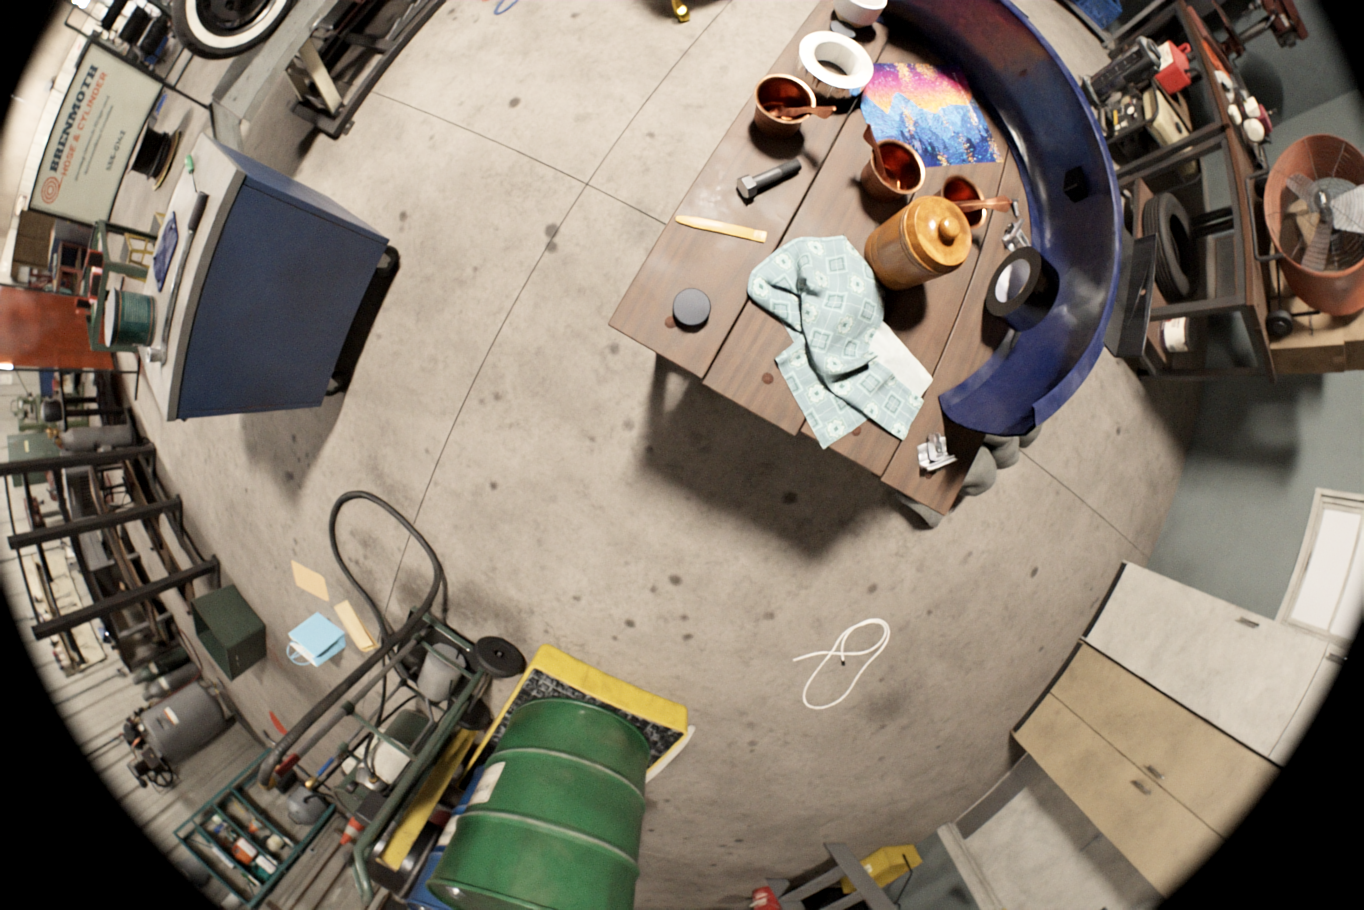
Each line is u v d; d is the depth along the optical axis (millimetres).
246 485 1321
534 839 518
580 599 1324
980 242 565
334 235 944
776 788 1284
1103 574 1325
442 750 1171
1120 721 676
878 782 1282
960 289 562
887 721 1302
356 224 1016
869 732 1299
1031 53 428
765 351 557
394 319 1356
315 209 825
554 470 1341
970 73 567
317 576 1309
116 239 1372
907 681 1311
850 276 522
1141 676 746
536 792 694
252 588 1295
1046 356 484
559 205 1373
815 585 1330
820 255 552
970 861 803
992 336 560
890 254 486
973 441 554
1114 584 1293
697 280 560
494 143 1381
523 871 399
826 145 568
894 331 559
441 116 1387
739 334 558
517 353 1354
